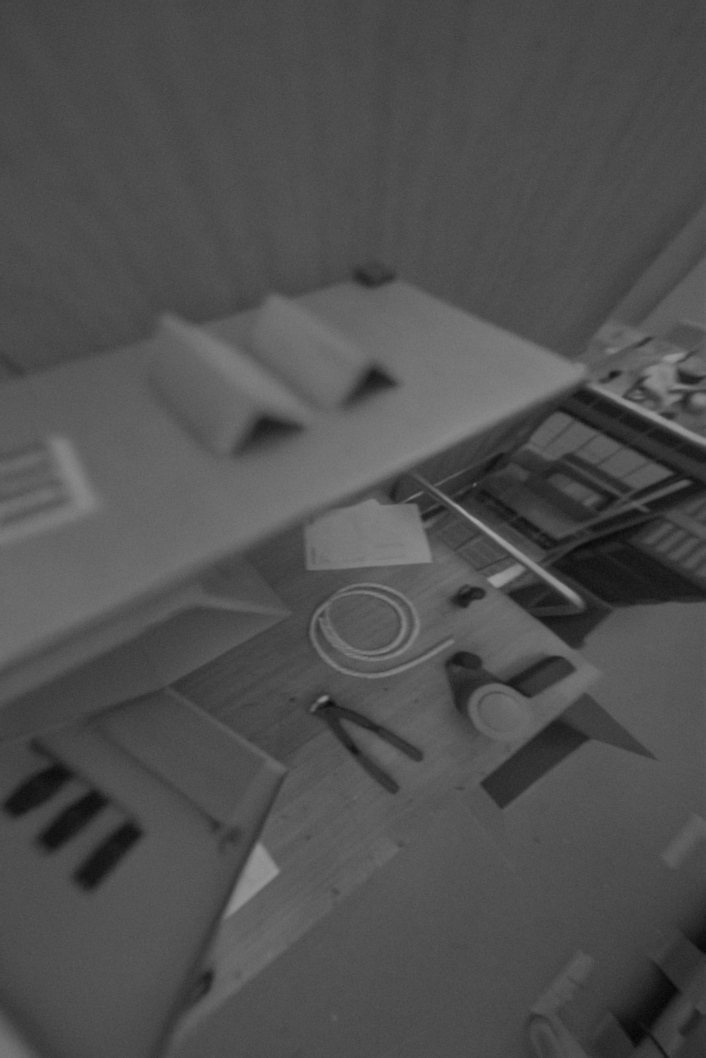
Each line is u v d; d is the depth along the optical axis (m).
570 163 0.335
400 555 0.690
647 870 1.062
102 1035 0.173
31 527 0.160
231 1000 0.929
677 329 1.844
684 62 0.306
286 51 0.179
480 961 0.965
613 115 0.315
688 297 1.739
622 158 0.365
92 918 0.218
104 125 0.169
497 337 0.250
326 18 0.176
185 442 0.195
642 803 1.147
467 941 0.985
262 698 0.556
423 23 0.197
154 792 0.346
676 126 0.367
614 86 0.291
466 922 1.004
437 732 0.531
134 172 0.187
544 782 1.177
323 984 0.943
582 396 0.916
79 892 0.228
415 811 0.481
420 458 0.194
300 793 0.492
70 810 0.253
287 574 0.669
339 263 0.297
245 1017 0.914
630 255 0.553
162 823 0.315
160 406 0.211
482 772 0.504
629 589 1.321
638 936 0.990
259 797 0.426
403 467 0.191
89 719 0.403
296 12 0.170
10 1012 0.165
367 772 0.504
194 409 0.186
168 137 0.183
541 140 0.298
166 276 0.237
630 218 0.466
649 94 0.316
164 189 0.199
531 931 0.995
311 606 0.635
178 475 0.182
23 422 0.204
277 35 0.173
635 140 0.354
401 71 0.210
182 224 0.218
